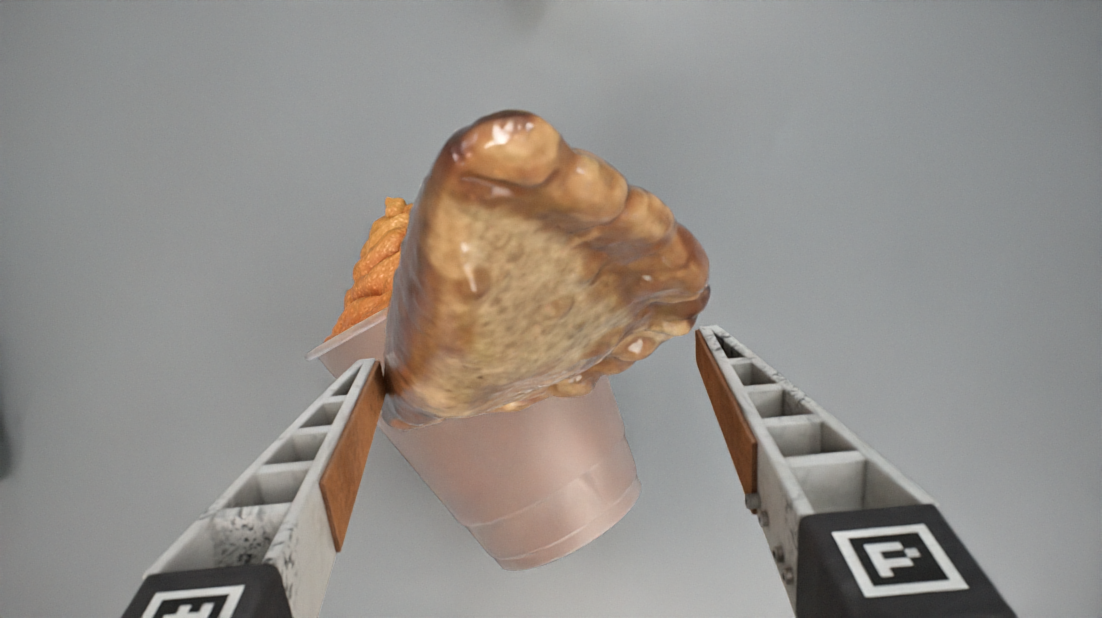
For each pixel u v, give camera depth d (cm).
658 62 32.5
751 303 31.4
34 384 34.7
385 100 33.8
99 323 34.6
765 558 30.6
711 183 31.9
